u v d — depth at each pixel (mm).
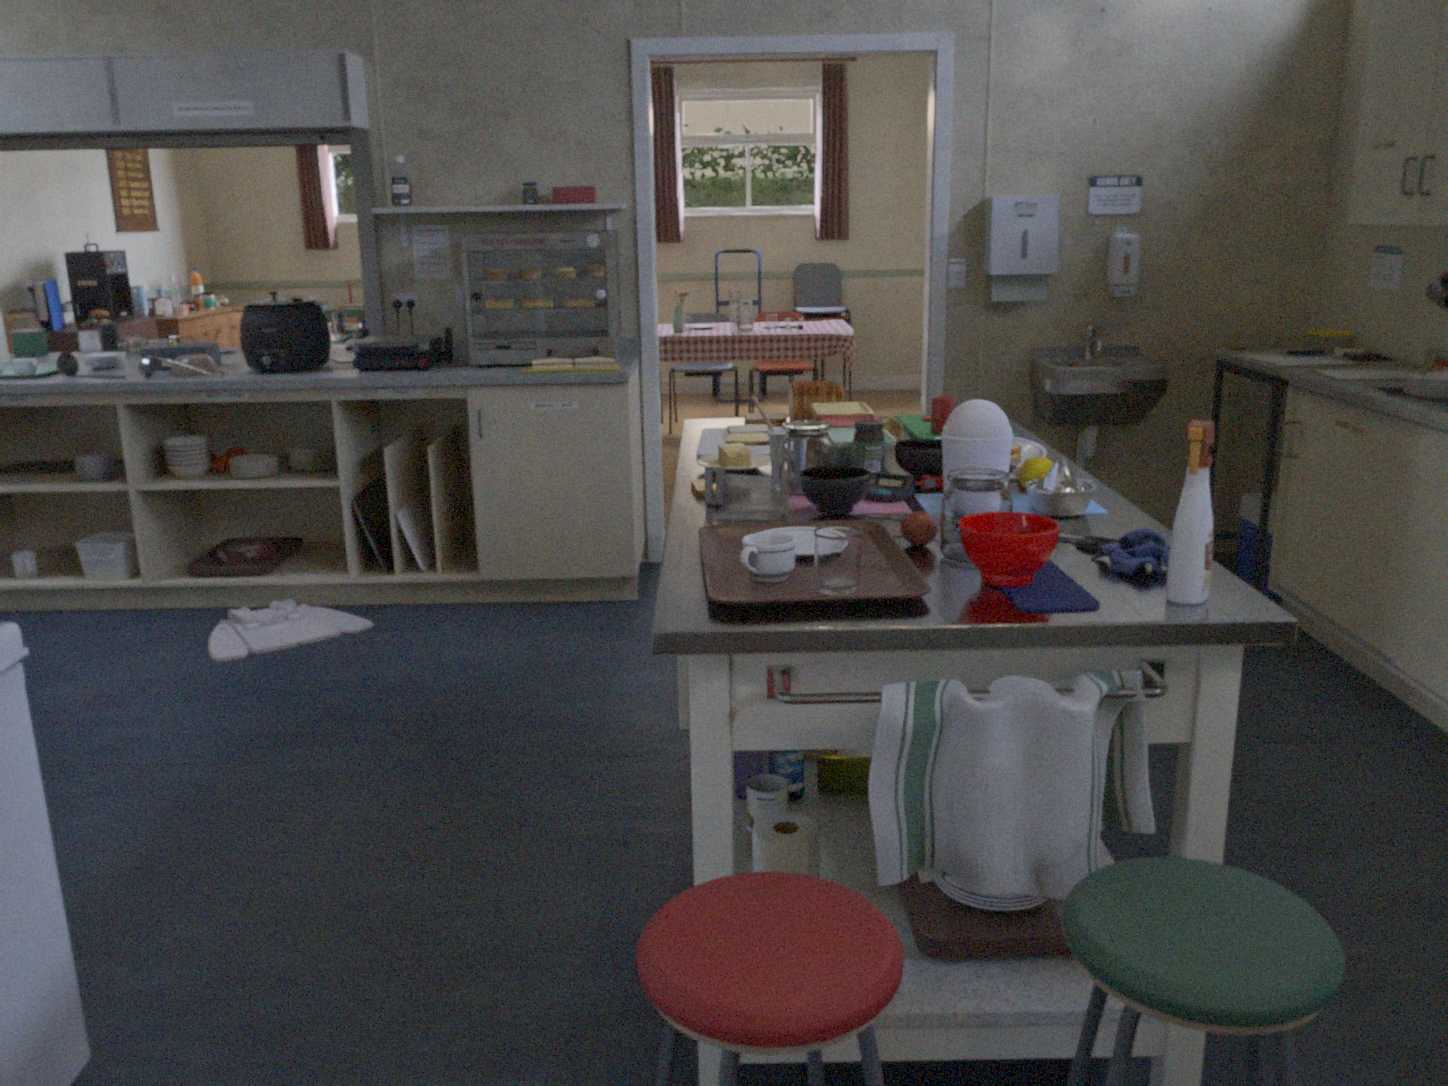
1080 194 4917
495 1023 2288
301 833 3011
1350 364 4314
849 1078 2125
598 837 2964
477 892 2733
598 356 4659
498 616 4618
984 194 4915
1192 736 1801
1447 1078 2098
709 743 1792
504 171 4886
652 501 5224
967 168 4890
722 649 1701
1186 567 1745
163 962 2496
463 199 4914
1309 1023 2245
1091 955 1424
